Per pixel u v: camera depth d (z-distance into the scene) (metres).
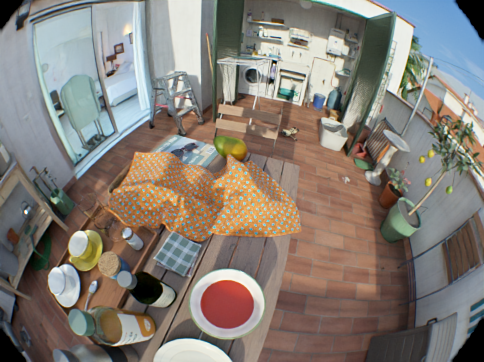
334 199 1.535
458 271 0.300
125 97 3.118
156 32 1.737
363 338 0.612
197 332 0.279
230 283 0.356
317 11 2.095
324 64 2.908
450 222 0.588
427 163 1.023
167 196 0.516
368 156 2.172
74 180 1.430
